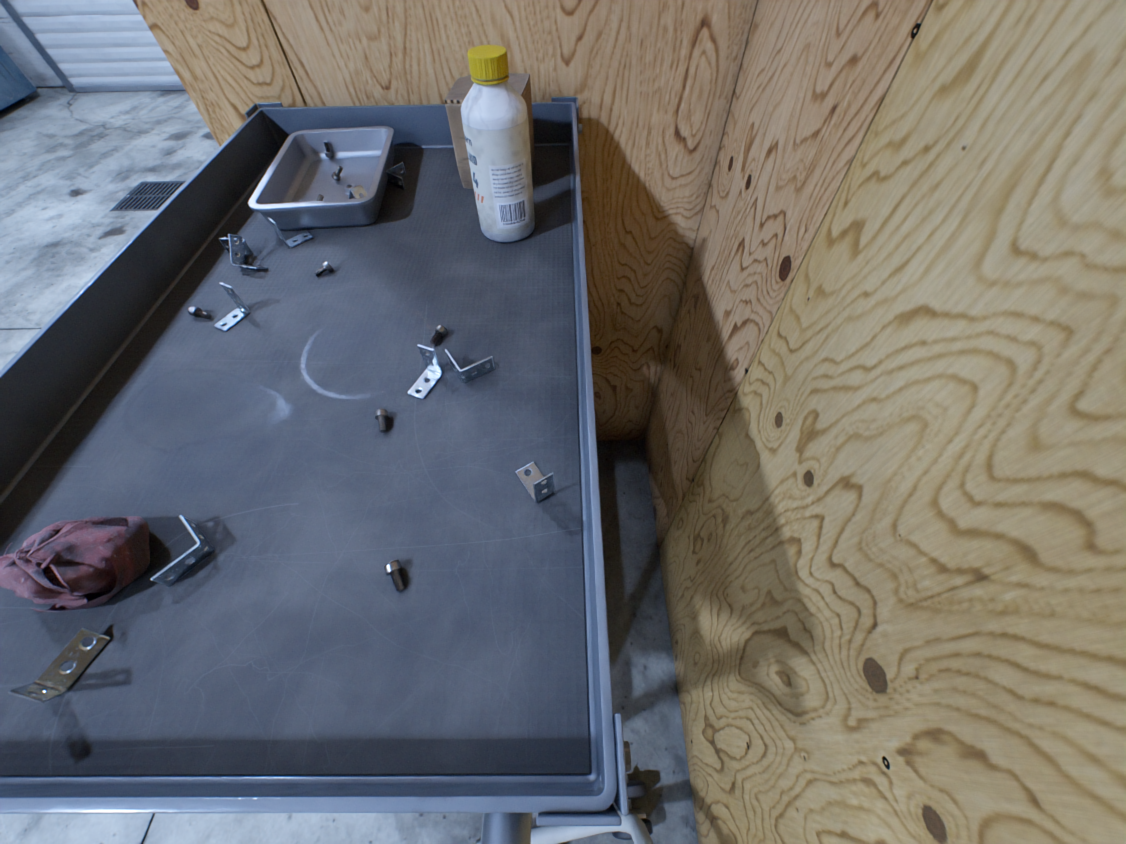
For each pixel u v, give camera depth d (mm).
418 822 855
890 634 328
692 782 858
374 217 514
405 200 552
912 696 308
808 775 442
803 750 451
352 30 558
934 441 287
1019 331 233
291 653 257
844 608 382
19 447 330
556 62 585
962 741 269
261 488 320
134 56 2992
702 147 671
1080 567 206
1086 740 205
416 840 840
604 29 558
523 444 338
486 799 179
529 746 230
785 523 483
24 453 333
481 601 272
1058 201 214
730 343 636
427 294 444
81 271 1909
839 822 393
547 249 486
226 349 403
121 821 863
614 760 186
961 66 265
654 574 1123
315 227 512
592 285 878
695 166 693
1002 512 243
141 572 277
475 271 465
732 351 629
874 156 339
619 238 794
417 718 237
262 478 324
